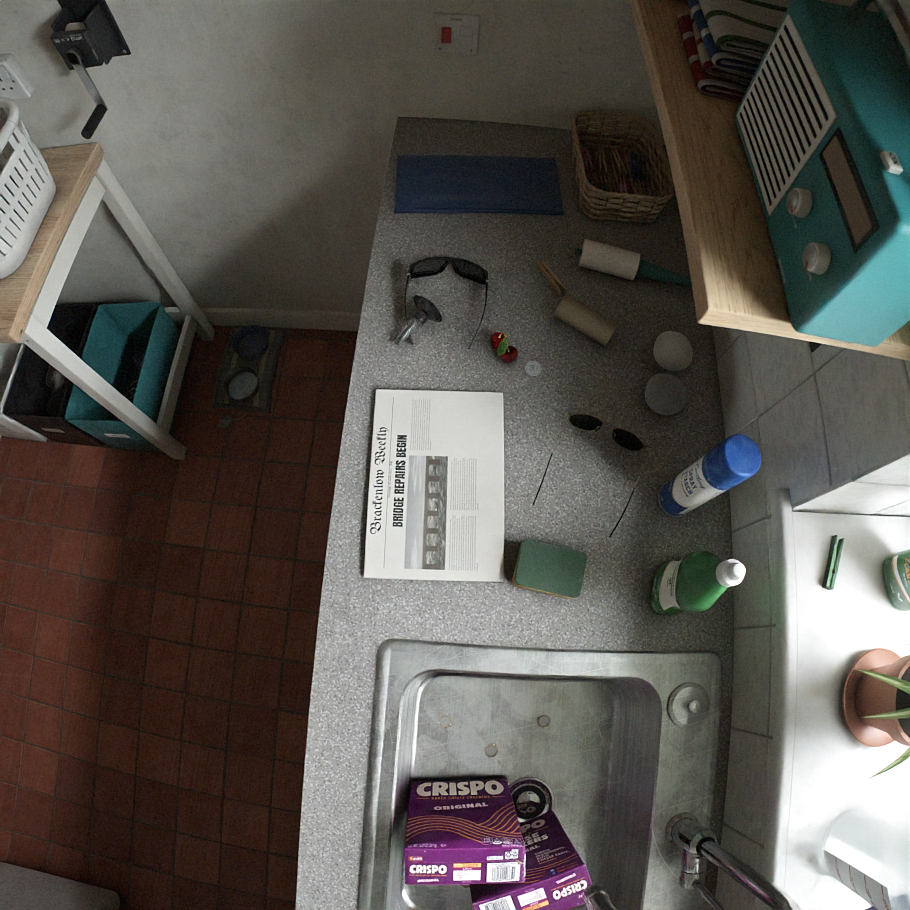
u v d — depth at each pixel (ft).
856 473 1.683
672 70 1.586
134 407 4.720
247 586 5.424
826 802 1.710
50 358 3.522
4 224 2.876
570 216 3.222
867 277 0.971
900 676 1.584
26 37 2.737
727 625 2.471
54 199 3.366
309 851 2.131
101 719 4.924
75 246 3.594
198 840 4.569
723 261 1.314
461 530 2.589
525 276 3.070
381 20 2.785
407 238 3.147
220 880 4.440
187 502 5.688
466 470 2.680
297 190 4.266
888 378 1.524
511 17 2.714
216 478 5.780
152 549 5.515
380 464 2.685
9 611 5.226
